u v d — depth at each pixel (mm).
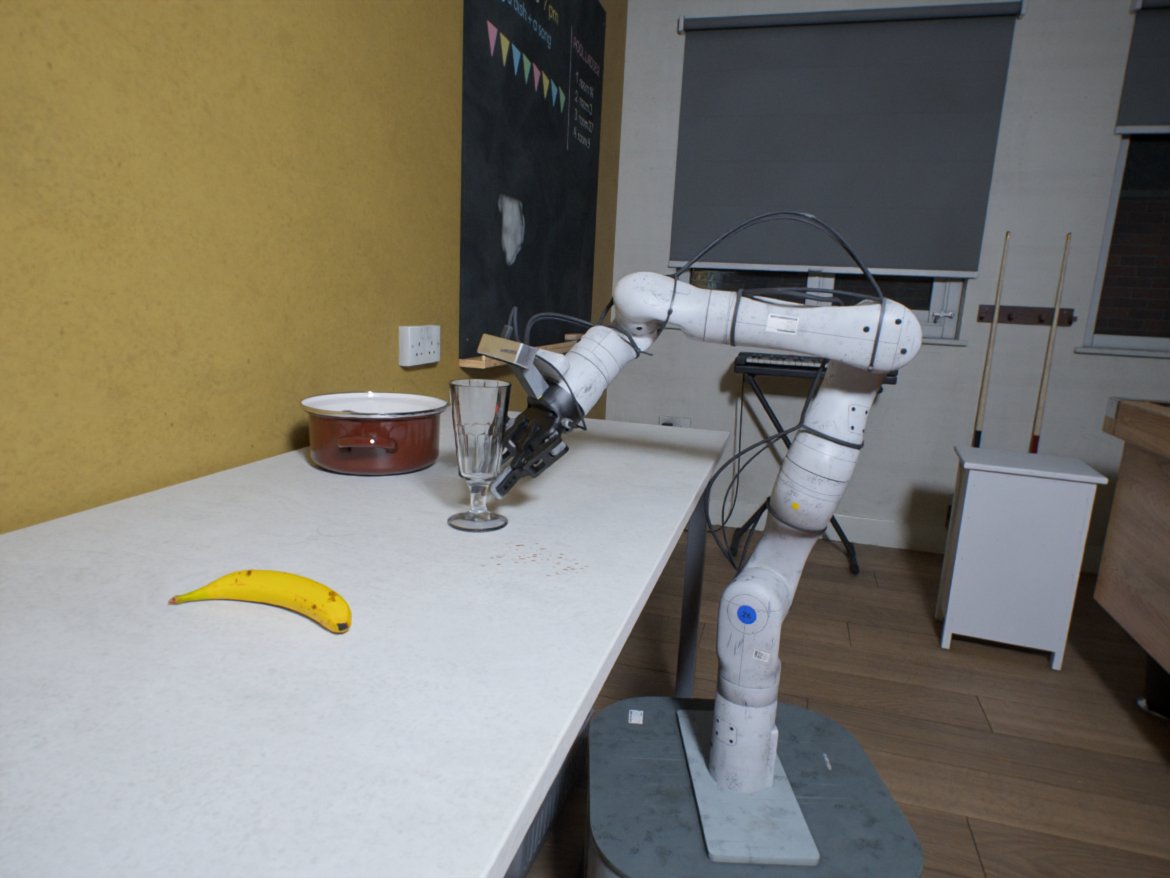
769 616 1038
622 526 947
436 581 741
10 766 435
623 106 3242
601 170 3029
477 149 1876
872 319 905
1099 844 1475
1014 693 2048
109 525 857
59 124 848
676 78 3160
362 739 478
